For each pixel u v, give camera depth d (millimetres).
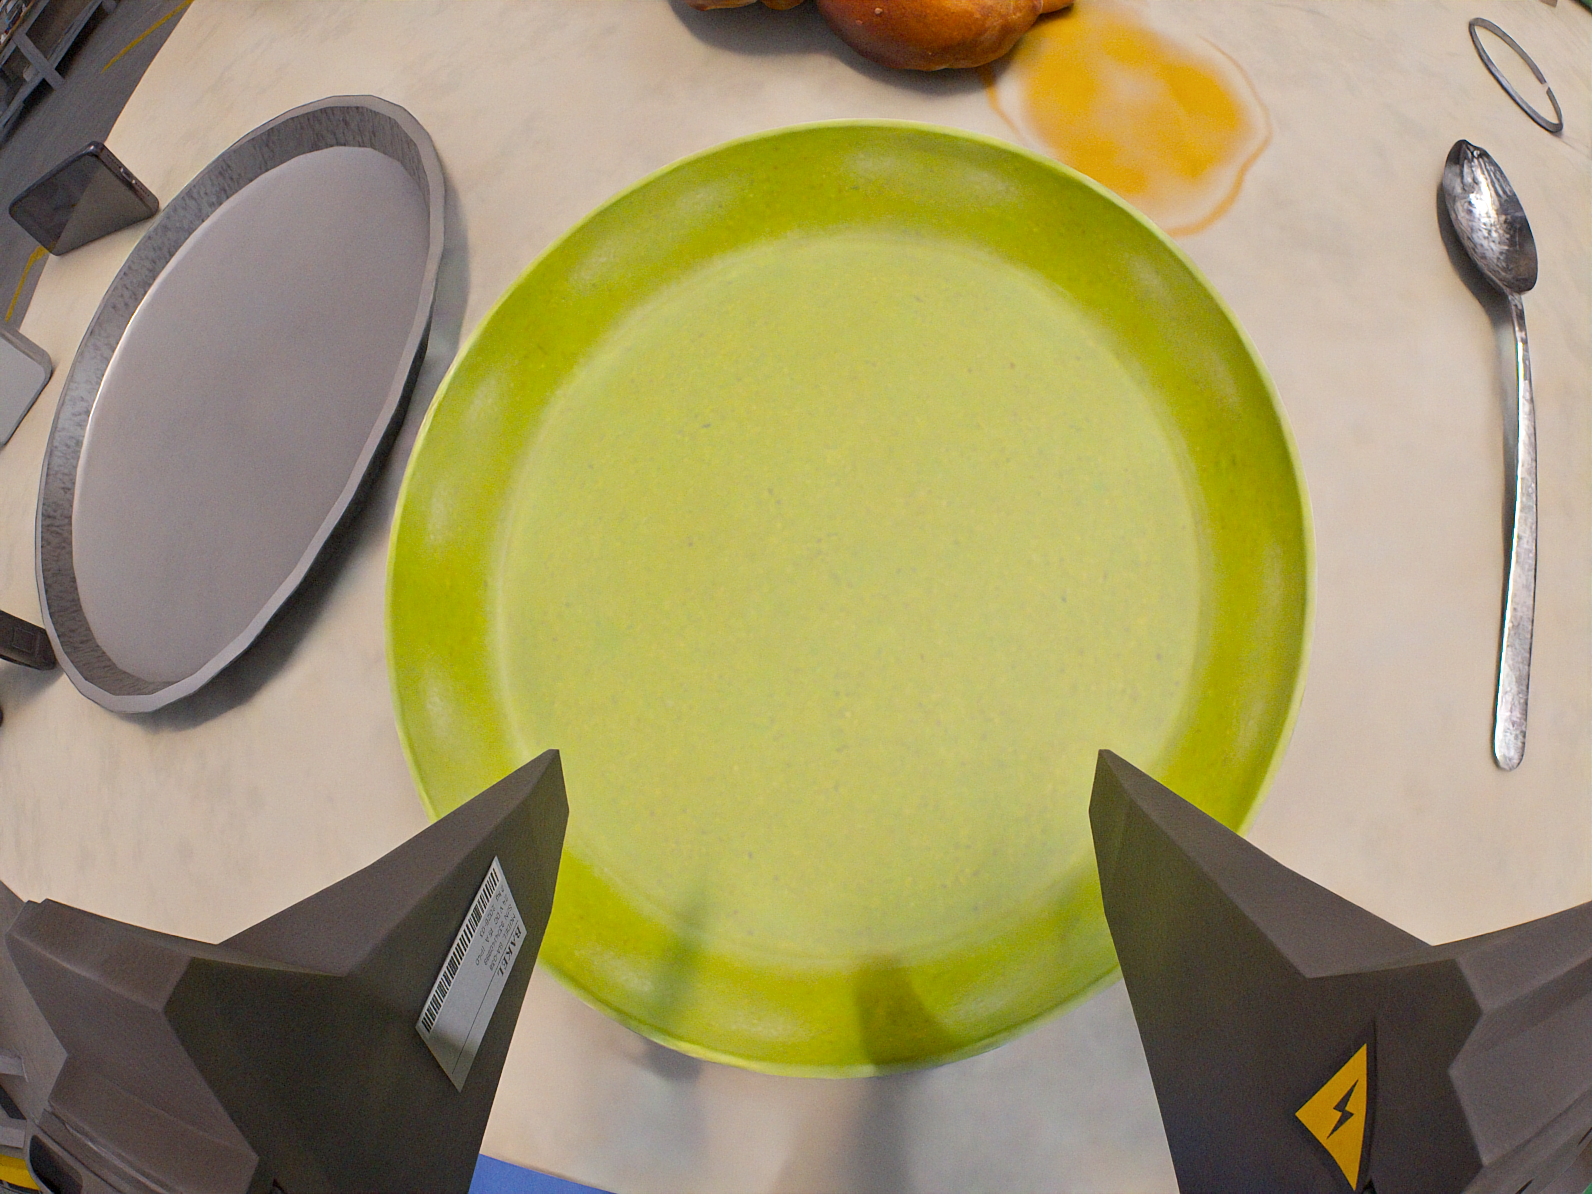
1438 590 184
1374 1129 52
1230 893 83
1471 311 198
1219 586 188
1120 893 110
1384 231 209
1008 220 213
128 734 248
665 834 201
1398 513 191
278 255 284
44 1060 1067
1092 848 183
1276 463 175
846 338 222
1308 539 166
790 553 212
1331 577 191
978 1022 162
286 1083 59
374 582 239
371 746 227
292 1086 59
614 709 210
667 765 205
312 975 65
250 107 329
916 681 199
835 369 221
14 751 265
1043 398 209
